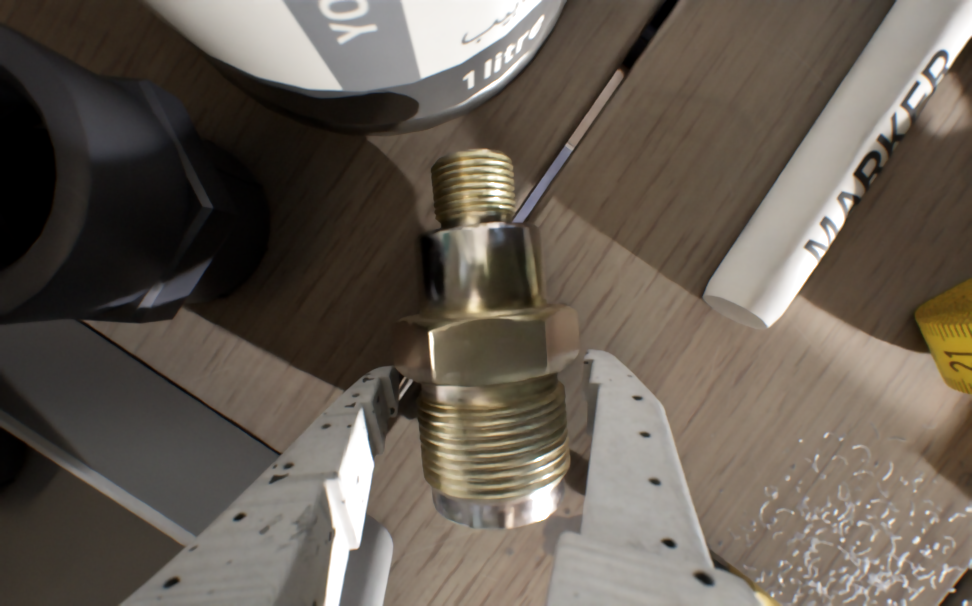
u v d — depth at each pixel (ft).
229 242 0.302
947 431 0.368
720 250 0.359
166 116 0.247
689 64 0.351
